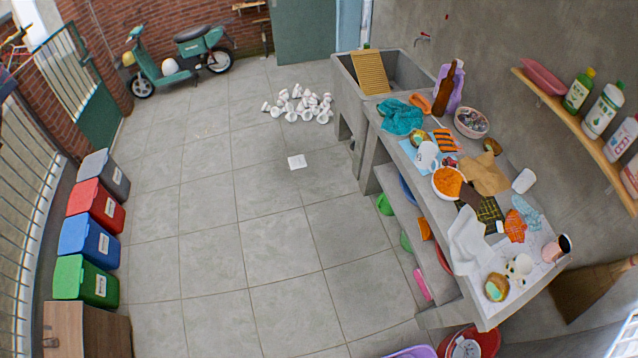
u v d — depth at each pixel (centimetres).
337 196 187.1
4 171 227.9
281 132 230.5
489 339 102.6
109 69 218.1
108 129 225.3
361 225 172.0
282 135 228.1
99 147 204.2
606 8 29.9
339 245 163.8
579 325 56.4
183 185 197.4
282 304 140.6
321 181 195.8
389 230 168.6
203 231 171.5
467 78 117.2
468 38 105.2
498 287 66.9
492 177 92.9
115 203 167.0
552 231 77.1
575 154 63.3
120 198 181.2
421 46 147.7
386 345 122.0
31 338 58.6
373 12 191.7
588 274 53.9
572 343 52.1
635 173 32.1
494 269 72.0
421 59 153.0
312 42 290.7
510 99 92.3
